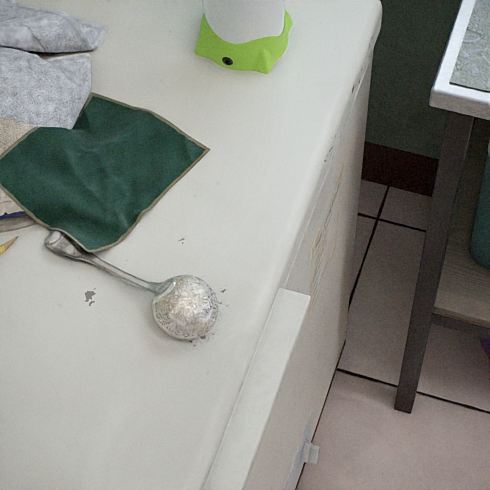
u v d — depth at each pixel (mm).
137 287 1273
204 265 1287
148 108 1403
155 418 1192
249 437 1201
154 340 1239
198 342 1237
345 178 1603
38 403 1202
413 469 2077
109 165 1336
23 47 1416
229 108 1402
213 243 1301
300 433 1867
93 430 1186
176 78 1427
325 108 1400
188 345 1235
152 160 1360
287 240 1306
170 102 1408
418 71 2111
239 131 1383
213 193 1337
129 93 1416
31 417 1194
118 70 1435
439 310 1862
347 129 1504
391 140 2284
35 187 1309
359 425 2123
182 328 1222
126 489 1152
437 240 1691
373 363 2188
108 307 1260
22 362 1227
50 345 1237
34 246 1302
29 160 1322
